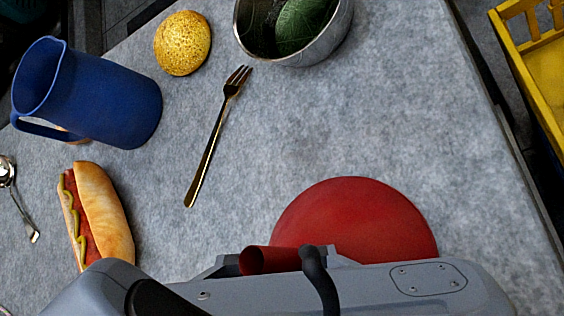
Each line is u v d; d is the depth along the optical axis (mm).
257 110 441
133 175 519
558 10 668
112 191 501
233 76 458
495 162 312
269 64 447
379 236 307
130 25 2029
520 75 599
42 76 483
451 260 227
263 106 438
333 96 397
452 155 329
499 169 310
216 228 433
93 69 455
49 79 491
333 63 406
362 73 387
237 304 206
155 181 496
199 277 249
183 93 506
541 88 730
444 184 328
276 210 401
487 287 193
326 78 406
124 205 515
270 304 204
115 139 496
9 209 650
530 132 1045
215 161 455
